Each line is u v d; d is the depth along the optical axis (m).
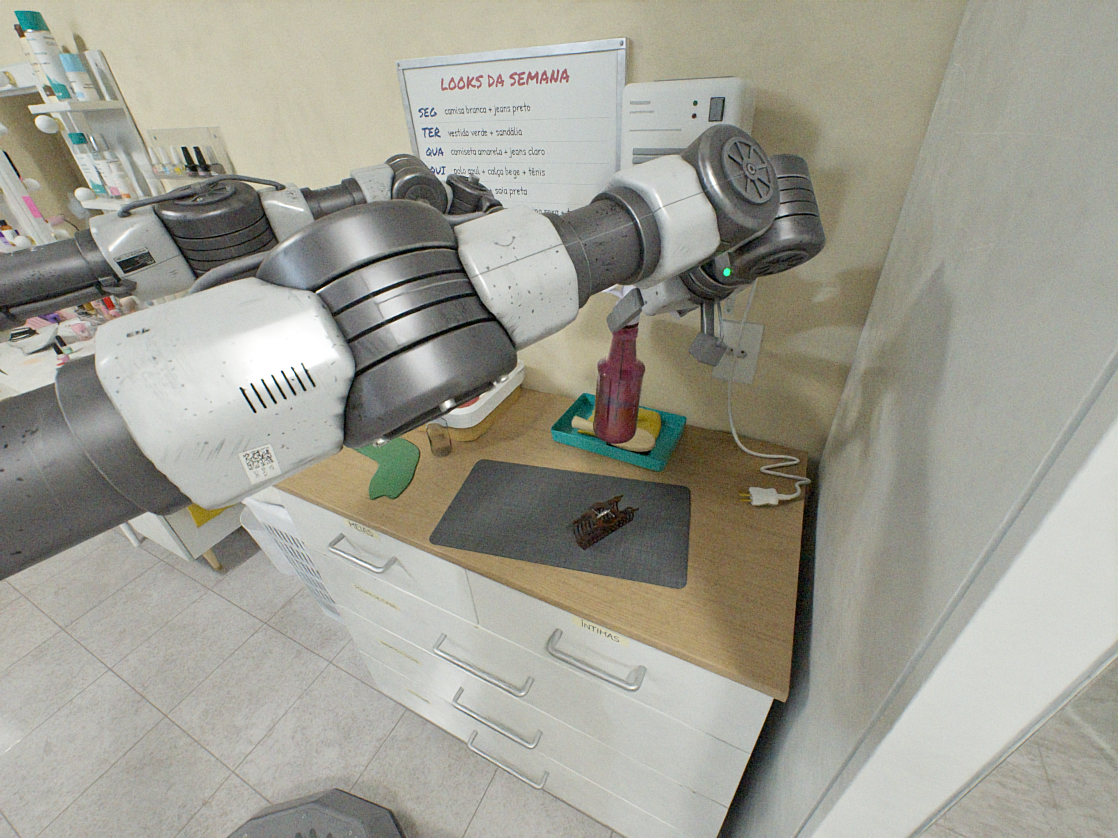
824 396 0.811
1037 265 0.238
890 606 0.338
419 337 0.194
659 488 0.789
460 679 0.967
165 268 0.487
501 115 0.799
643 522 0.727
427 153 0.898
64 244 0.445
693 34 0.638
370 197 0.565
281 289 0.187
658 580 0.638
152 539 1.704
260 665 1.439
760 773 0.730
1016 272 0.259
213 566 1.734
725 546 0.684
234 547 1.842
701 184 0.280
